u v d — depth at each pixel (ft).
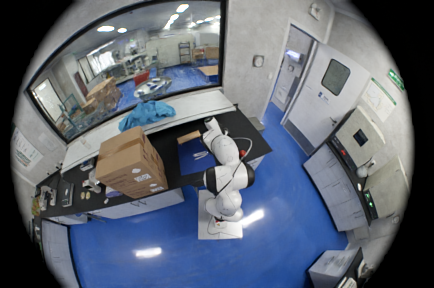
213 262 3.718
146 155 2.131
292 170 6.295
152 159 2.470
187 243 4.219
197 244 4.214
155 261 3.524
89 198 2.506
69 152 2.381
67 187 2.332
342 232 3.371
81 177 2.896
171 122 2.874
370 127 1.738
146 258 3.538
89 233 3.466
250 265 3.542
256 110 5.839
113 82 9.449
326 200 4.491
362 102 2.362
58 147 2.195
